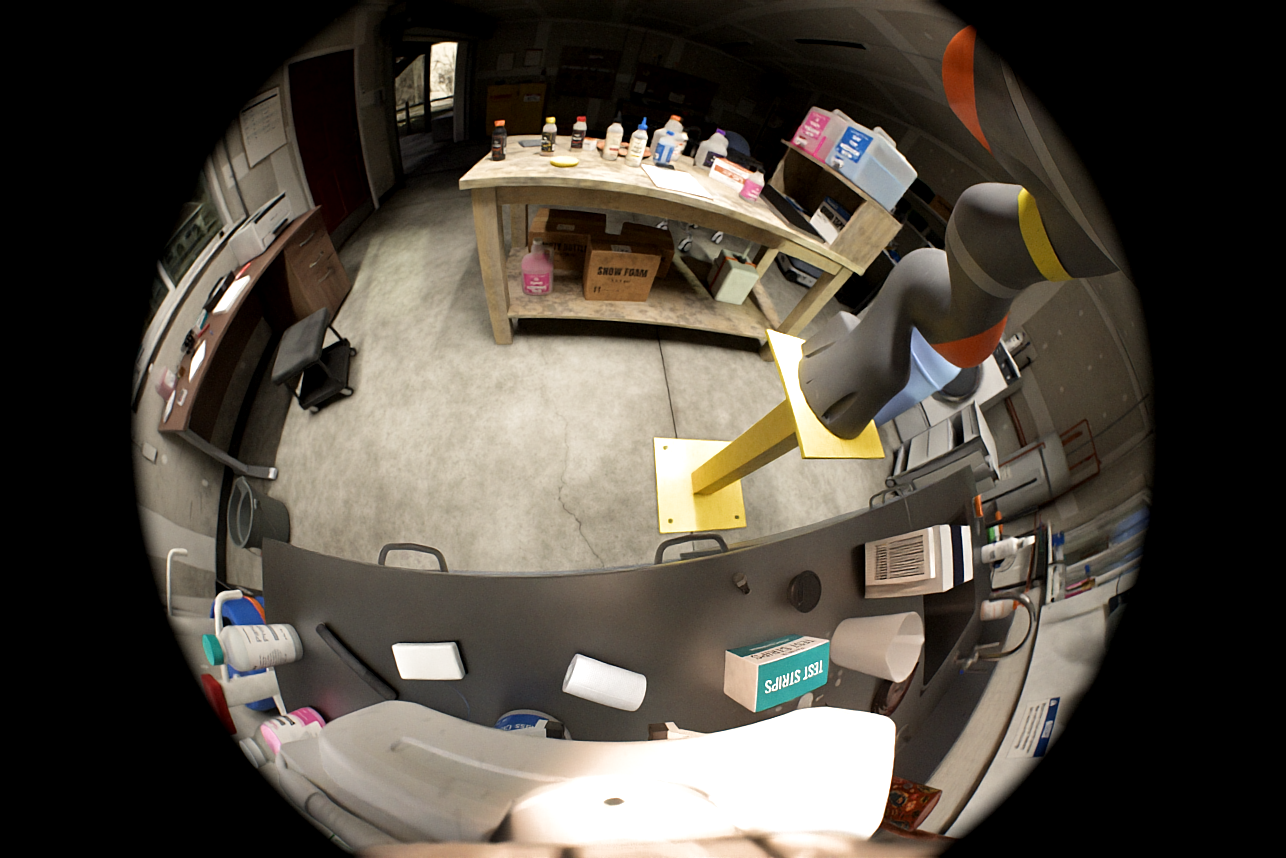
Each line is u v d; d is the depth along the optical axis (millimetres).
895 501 457
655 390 1514
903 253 2125
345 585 189
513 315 1234
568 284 1395
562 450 1258
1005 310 162
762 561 341
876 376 447
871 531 408
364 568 209
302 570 165
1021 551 578
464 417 1193
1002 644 238
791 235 939
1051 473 605
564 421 1316
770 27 797
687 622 288
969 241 139
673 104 3243
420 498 992
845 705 258
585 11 1117
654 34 1880
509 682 212
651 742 74
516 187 701
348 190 1150
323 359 962
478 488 1089
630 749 68
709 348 1753
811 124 770
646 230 1474
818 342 611
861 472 1693
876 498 1641
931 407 1679
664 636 276
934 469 1342
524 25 1288
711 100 3244
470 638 222
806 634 307
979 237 121
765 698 202
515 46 1679
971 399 1293
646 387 1508
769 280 2402
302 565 168
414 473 1023
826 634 311
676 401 1518
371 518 875
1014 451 1145
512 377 1339
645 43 2070
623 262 1203
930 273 281
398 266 1454
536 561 1036
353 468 922
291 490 725
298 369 671
